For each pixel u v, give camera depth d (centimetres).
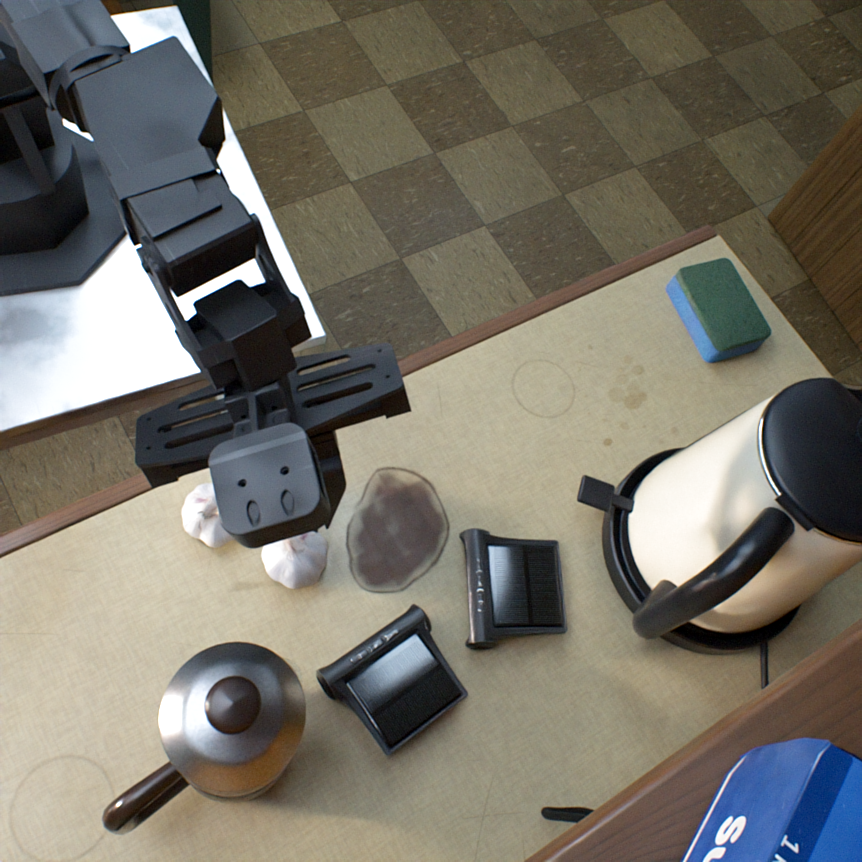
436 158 210.8
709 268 88.4
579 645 72.8
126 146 41.2
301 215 196.7
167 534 70.6
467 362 82.4
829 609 78.3
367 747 66.5
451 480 77.0
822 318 211.1
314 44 219.4
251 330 42.2
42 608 66.6
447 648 70.7
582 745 69.4
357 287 191.3
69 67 42.1
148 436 48.7
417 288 194.0
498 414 80.7
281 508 39.6
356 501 74.6
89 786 62.1
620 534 76.2
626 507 74.4
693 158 226.1
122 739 63.7
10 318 82.5
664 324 88.4
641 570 72.8
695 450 68.2
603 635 73.5
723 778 30.2
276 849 62.5
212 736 48.5
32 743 62.6
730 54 245.9
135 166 40.9
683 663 73.7
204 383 86.1
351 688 65.8
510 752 68.2
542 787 67.5
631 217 213.9
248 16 219.4
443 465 77.5
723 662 74.4
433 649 68.1
